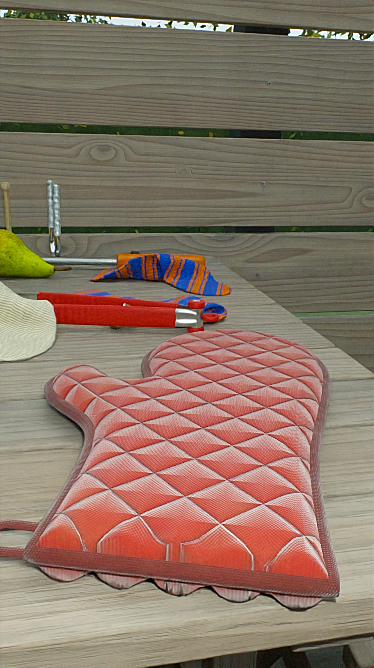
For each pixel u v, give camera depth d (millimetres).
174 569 238
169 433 322
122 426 329
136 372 479
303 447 322
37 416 400
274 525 248
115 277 781
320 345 554
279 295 1054
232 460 297
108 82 899
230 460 297
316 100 969
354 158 1010
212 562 239
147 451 303
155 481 277
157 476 281
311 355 452
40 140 903
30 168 911
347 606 251
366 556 275
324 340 567
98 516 253
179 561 240
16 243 764
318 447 335
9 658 225
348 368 499
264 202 1000
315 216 1025
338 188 1019
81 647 230
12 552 247
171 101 925
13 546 275
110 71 895
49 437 373
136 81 906
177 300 655
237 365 420
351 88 975
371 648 592
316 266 1052
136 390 375
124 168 939
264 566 236
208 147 956
